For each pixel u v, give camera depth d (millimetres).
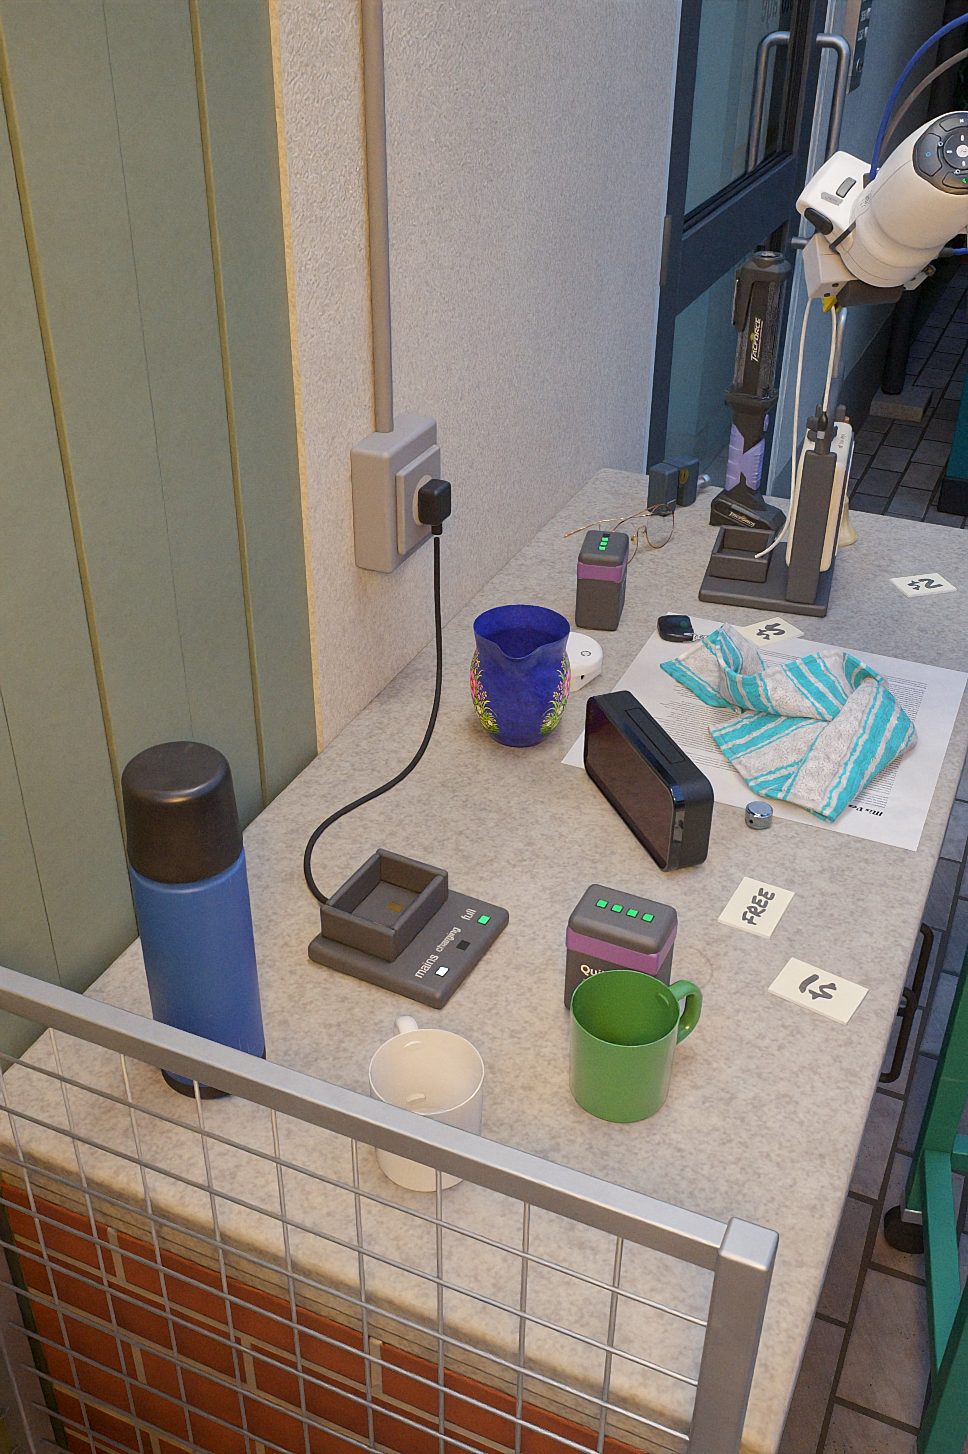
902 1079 2093
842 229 1259
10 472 904
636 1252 895
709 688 1479
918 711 1453
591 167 1714
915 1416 1643
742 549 1742
